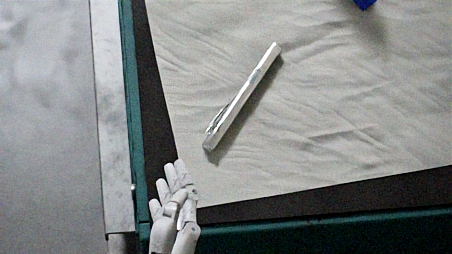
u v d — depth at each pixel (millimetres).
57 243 2362
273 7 1534
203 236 1428
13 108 2466
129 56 1510
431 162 1461
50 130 2450
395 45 1518
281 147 1464
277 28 1523
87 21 2543
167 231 1222
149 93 1488
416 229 1472
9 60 2506
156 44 1511
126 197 1495
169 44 1511
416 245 1524
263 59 1491
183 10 1530
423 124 1479
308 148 1464
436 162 1461
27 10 2550
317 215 1435
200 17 1526
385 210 1442
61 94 2480
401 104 1488
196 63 1503
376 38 1521
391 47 1517
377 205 1440
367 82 1498
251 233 1432
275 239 1458
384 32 1524
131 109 1484
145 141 1464
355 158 1461
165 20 1524
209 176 1448
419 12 1536
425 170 1458
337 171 1454
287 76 1499
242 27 1523
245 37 1517
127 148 1519
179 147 1461
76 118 2461
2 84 2485
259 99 1486
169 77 1495
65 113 2465
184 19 1525
